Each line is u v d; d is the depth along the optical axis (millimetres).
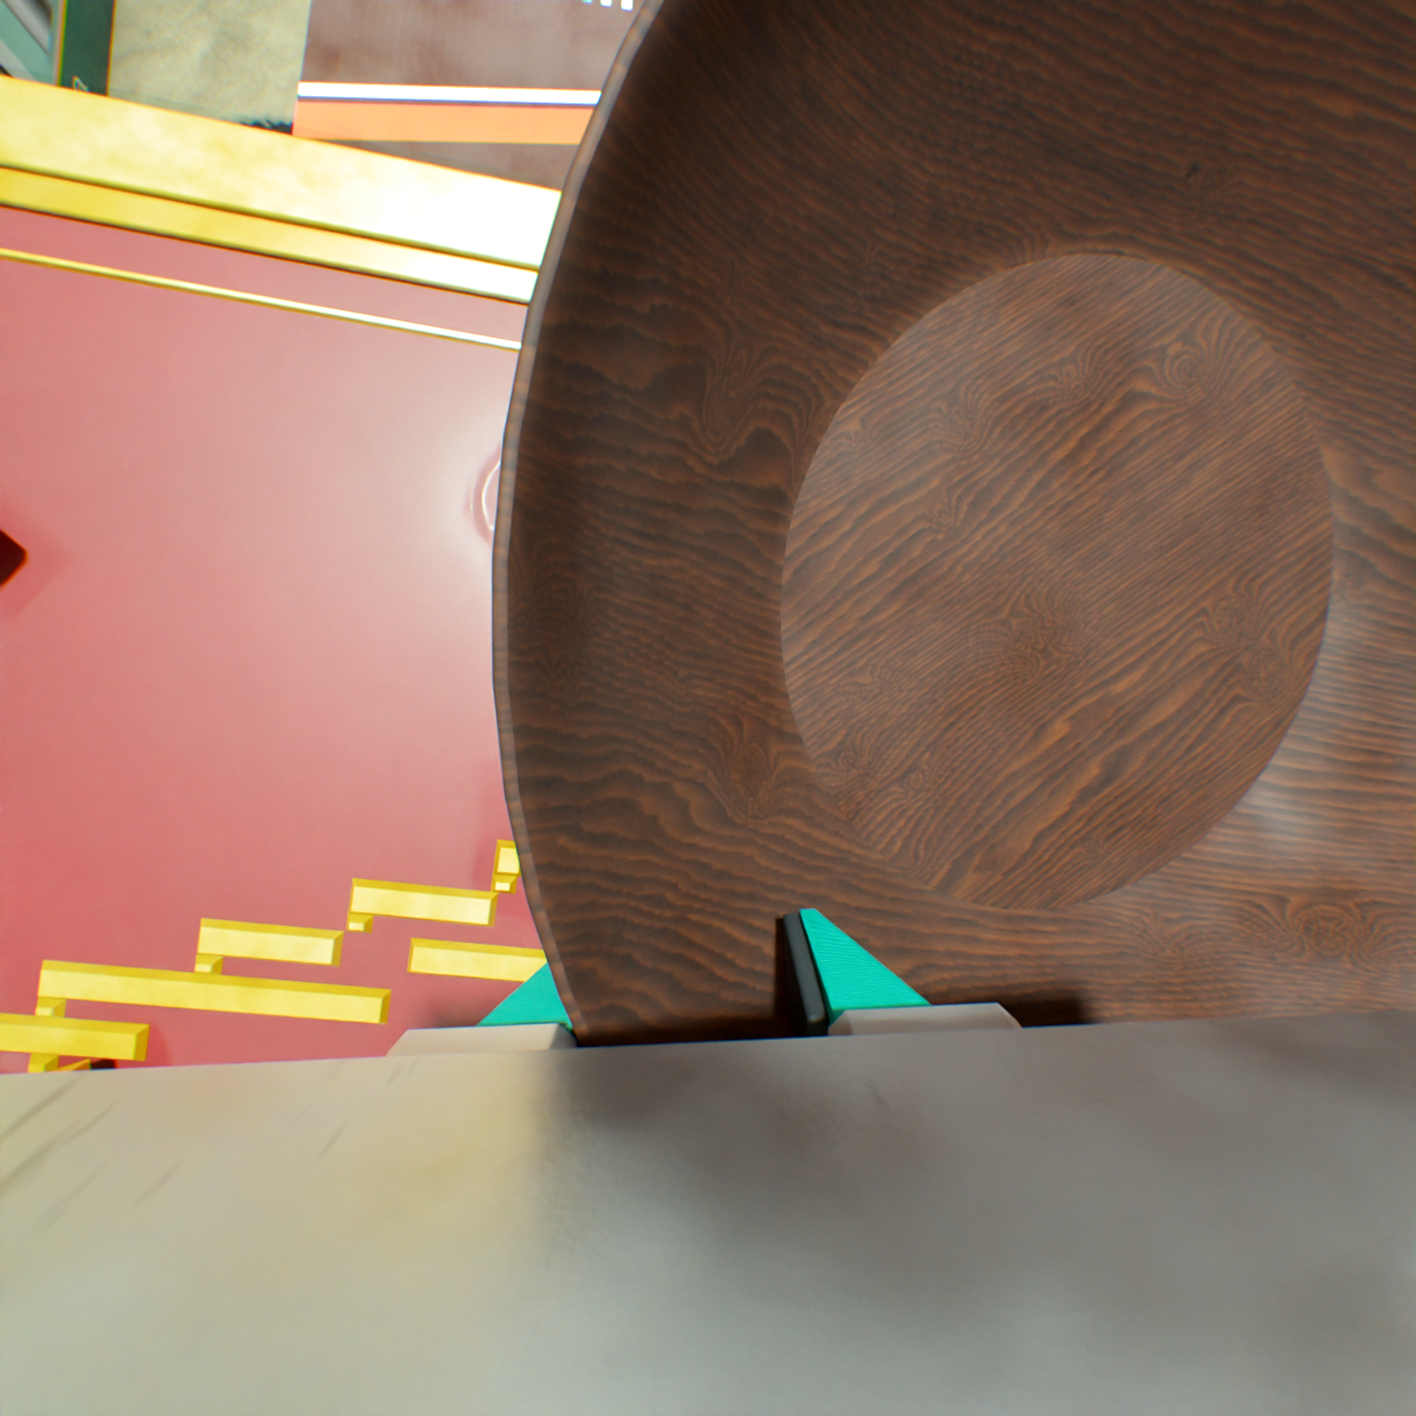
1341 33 102
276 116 787
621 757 86
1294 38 102
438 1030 70
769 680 119
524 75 373
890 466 119
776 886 112
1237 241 122
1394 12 100
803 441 114
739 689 112
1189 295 126
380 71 363
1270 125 110
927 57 88
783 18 71
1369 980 133
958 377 119
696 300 83
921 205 103
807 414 112
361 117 360
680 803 97
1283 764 147
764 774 116
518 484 61
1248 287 127
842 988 79
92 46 742
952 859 134
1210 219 120
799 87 79
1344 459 137
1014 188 109
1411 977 132
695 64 64
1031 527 127
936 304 117
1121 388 126
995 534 125
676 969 89
